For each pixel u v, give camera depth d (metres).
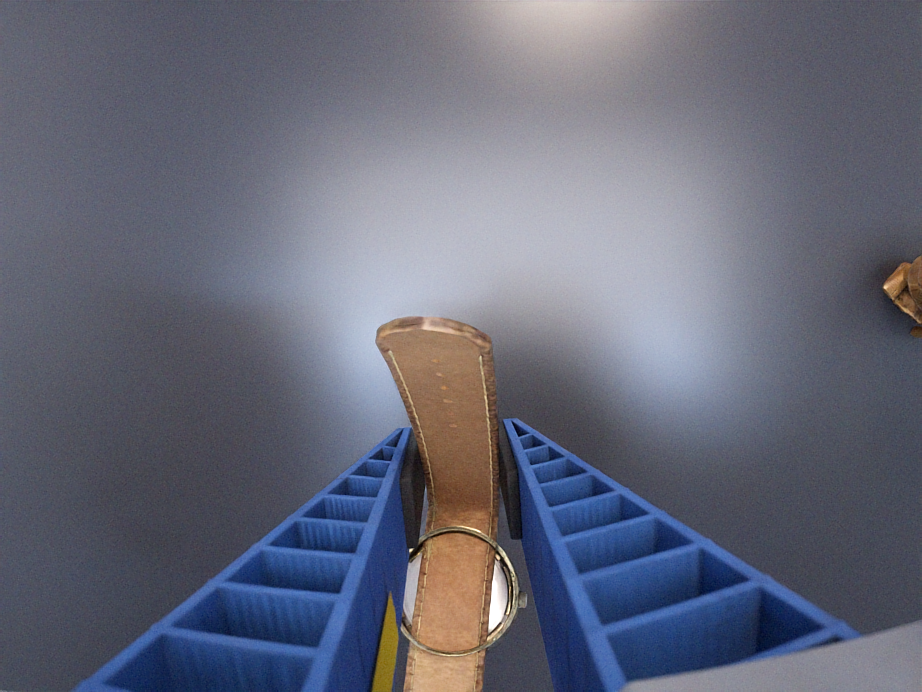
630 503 0.078
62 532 0.248
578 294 0.229
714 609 0.050
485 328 0.232
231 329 0.238
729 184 0.224
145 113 0.236
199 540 0.244
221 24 0.232
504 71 0.227
